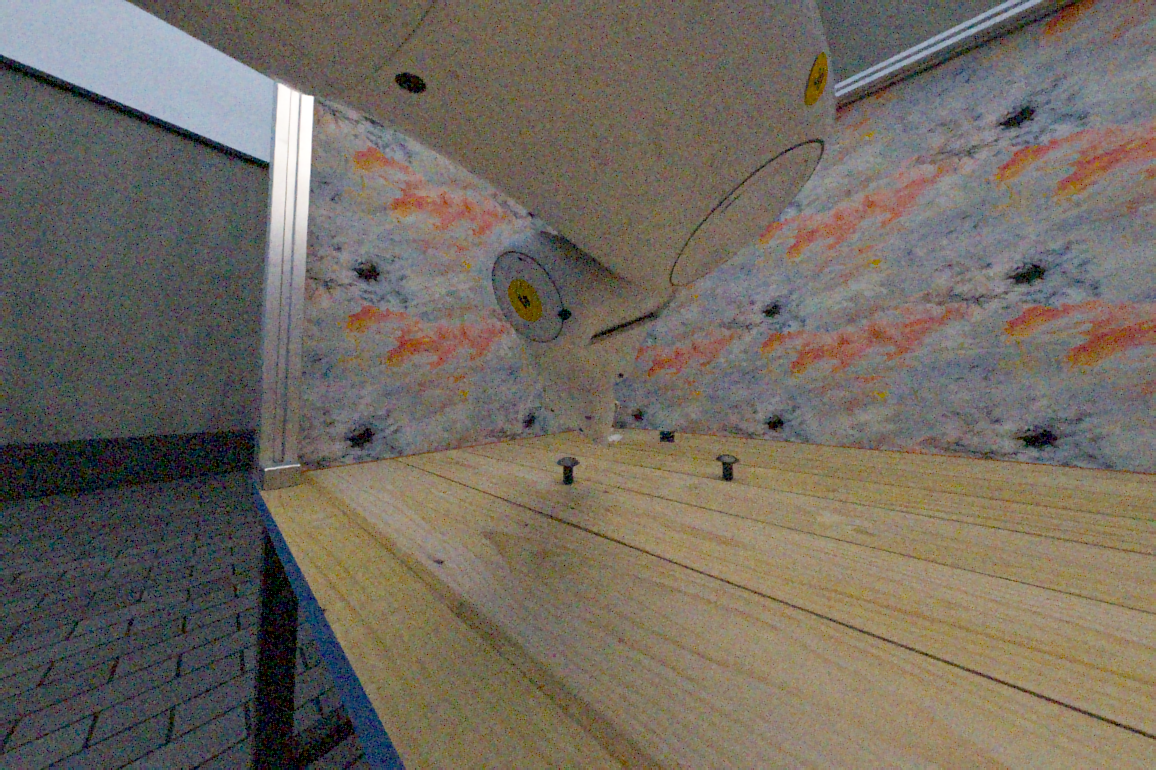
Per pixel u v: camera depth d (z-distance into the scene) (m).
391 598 0.184
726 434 0.846
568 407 0.267
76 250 2.019
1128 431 0.478
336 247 0.508
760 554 0.235
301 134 0.447
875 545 0.249
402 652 0.146
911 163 0.639
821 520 0.297
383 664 0.140
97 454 2.056
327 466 0.491
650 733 0.112
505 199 0.779
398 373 0.575
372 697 0.125
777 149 0.081
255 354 2.627
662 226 0.087
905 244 0.640
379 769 0.115
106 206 2.106
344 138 0.520
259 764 0.394
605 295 0.145
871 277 0.672
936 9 0.755
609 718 0.117
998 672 0.136
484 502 0.343
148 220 2.234
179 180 2.346
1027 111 0.550
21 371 1.872
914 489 0.393
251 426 2.597
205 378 2.415
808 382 0.735
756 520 0.297
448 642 0.152
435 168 0.641
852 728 0.113
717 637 0.155
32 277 1.905
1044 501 0.351
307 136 0.452
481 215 0.724
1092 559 0.229
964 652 0.147
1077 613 0.173
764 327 0.797
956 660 0.142
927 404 0.612
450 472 0.470
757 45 0.055
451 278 0.662
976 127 0.586
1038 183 0.539
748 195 0.094
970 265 0.584
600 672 0.136
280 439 0.428
